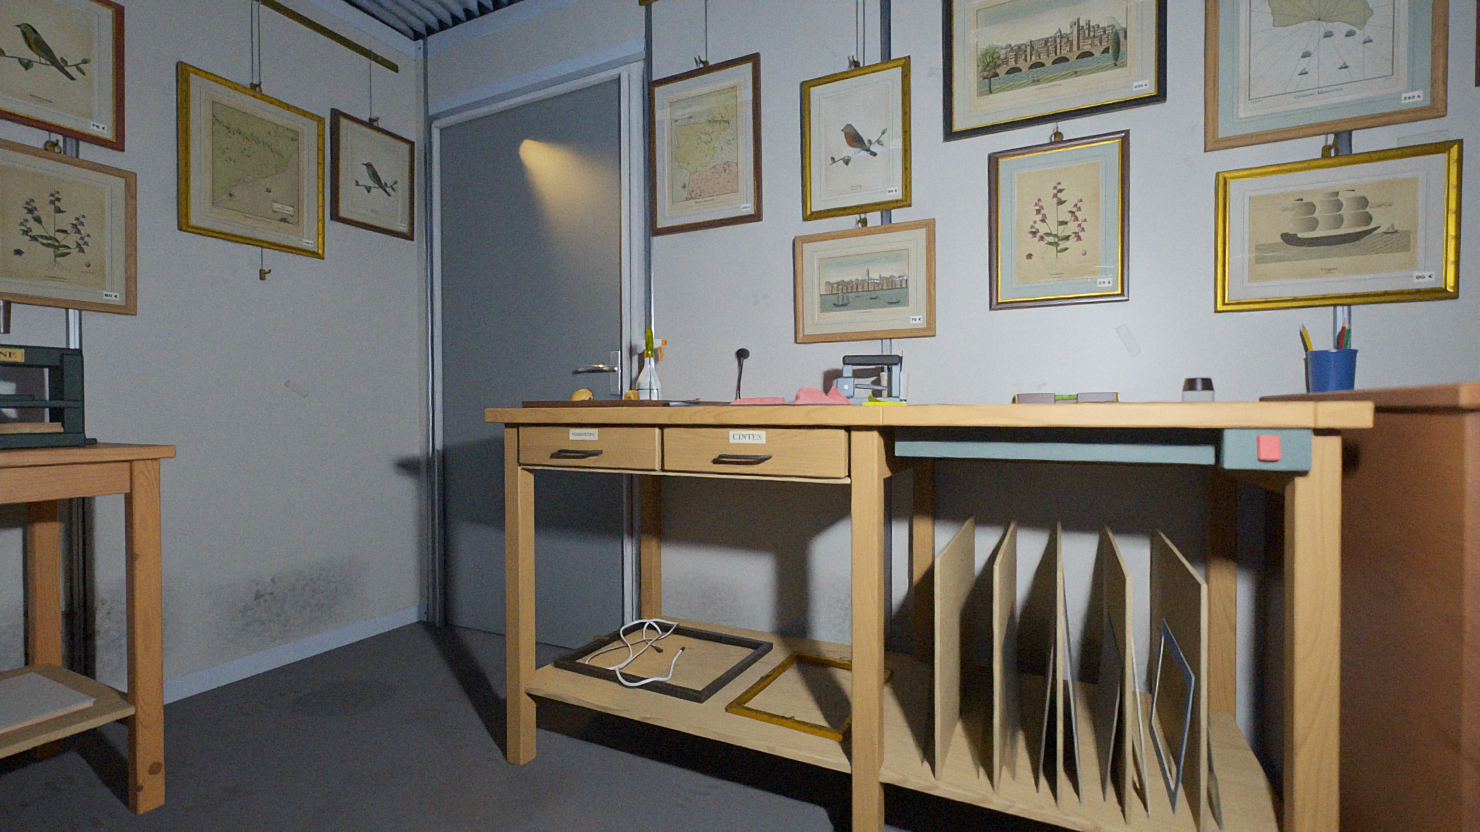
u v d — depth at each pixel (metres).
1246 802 1.062
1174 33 1.467
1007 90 1.599
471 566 2.473
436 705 1.845
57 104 1.641
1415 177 1.270
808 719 1.354
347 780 1.471
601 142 2.177
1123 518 1.523
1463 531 0.715
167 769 1.519
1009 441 1.093
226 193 1.974
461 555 2.496
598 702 1.437
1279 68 1.365
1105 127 1.529
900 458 1.366
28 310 1.611
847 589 1.821
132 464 1.336
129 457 1.315
